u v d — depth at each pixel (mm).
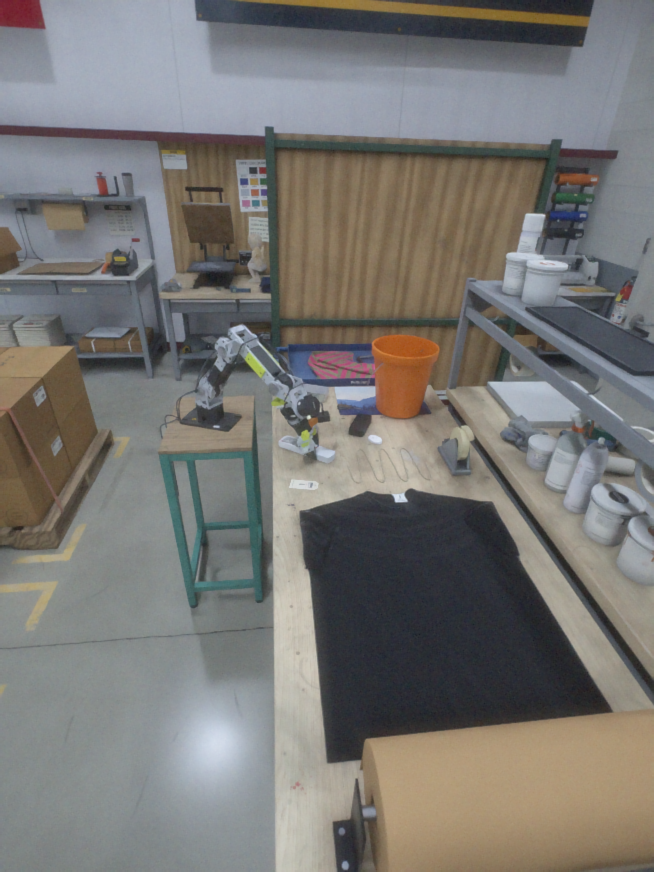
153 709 1682
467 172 2164
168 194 3989
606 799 588
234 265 3972
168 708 1687
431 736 659
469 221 2281
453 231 2297
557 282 1456
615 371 1035
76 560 2280
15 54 3429
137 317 3819
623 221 4022
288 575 1141
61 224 3837
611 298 4196
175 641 1919
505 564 1190
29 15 3182
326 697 883
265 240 4270
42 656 1844
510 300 1547
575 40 3597
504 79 3847
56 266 3767
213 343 4383
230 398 1974
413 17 3415
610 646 1000
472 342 2629
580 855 575
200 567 2266
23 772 1500
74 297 4375
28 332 3937
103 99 3624
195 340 4438
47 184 3878
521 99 3936
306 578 1134
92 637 1923
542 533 1369
